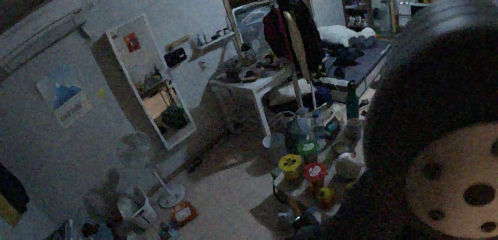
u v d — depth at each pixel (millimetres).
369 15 3696
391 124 64
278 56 2297
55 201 1487
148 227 1876
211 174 2303
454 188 53
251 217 1736
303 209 1598
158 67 1899
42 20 984
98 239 1482
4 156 1056
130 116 1935
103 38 1546
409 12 4006
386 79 64
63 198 1551
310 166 909
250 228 1650
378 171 79
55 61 1286
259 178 2074
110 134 1826
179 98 2138
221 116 2708
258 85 1929
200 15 2143
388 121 65
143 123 2050
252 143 2545
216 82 2313
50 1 1077
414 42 57
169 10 1896
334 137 1145
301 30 1954
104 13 1474
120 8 1561
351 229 147
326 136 1159
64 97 1425
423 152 56
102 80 1652
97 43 1521
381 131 69
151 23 1818
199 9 2111
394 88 63
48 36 1094
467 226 55
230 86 2128
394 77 61
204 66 2323
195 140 2537
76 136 1581
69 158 1560
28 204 1217
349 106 1084
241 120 2500
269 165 2180
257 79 2047
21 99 1123
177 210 1877
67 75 1400
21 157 1192
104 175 1852
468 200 51
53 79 1313
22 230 940
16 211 914
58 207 1515
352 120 1105
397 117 61
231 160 2402
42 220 1308
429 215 66
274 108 2834
